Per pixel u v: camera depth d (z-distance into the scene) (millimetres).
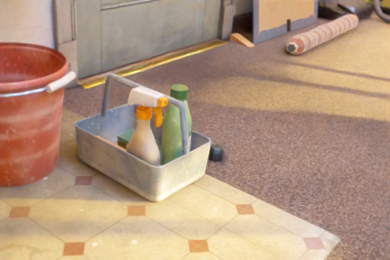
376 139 1454
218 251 952
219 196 1118
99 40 1660
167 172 1052
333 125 1516
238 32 2322
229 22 2215
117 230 983
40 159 1089
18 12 1384
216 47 2122
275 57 2067
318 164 1293
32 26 1435
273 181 1200
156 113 1026
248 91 1705
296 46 2076
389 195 1188
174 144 1137
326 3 2703
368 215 1106
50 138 1090
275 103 1631
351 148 1389
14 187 1083
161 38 1913
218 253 947
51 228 971
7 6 1351
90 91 1591
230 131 1420
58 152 1165
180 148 1144
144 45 1848
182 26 1991
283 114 1557
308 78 1872
